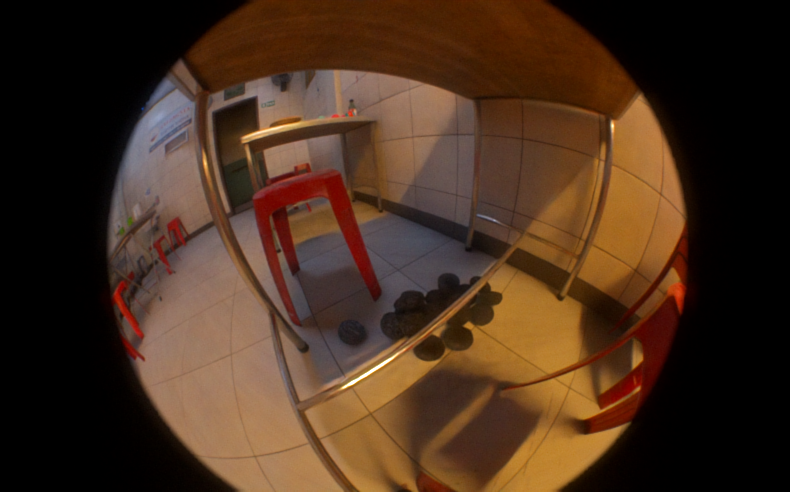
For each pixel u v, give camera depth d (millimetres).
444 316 309
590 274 395
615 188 229
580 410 136
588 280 406
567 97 192
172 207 1245
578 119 242
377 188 1281
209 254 1078
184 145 1012
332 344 470
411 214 1177
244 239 1247
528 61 132
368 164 1348
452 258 807
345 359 428
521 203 576
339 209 456
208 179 161
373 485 120
